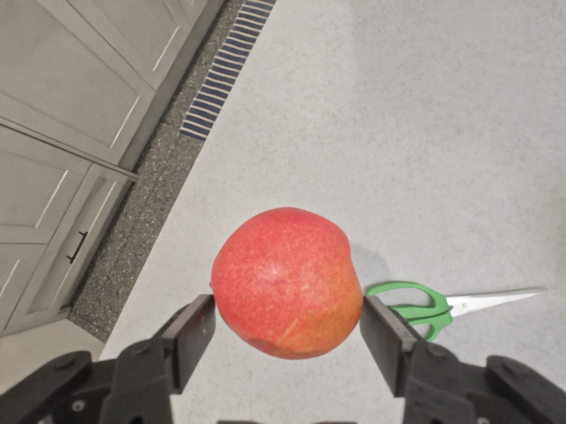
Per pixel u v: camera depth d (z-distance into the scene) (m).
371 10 0.371
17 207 0.776
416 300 0.297
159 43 1.036
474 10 0.351
